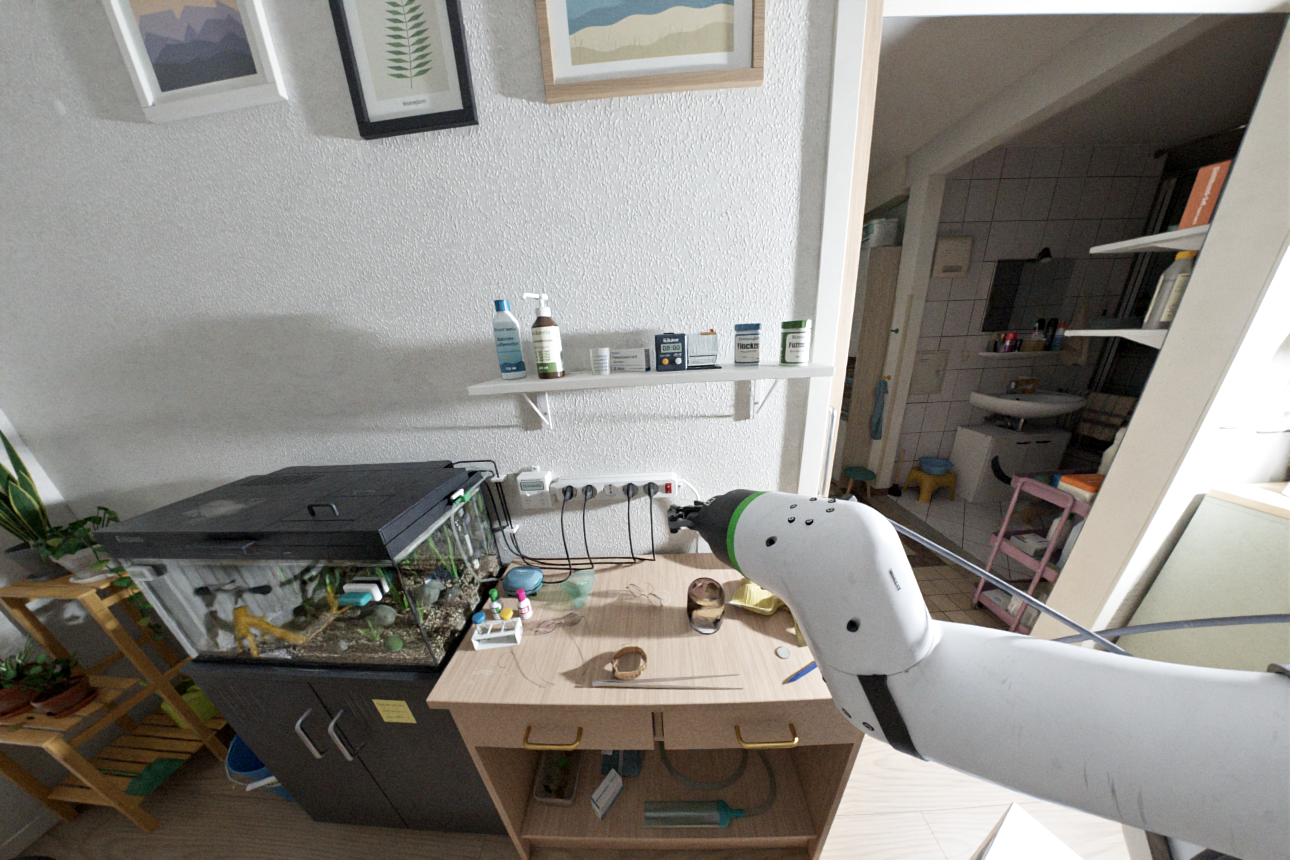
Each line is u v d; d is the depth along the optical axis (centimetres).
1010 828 39.8
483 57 55.1
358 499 58.5
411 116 57.0
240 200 63.3
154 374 76.5
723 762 87.0
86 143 59.9
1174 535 84.8
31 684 70.5
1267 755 12.1
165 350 74.3
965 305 211.4
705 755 88.9
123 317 71.8
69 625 90.0
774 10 51.9
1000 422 237.9
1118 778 14.6
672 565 83.3
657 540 88.5
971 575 162.2
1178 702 14.5
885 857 74.4
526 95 57.0
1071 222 192.4
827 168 58.6
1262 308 63.4
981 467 220.0
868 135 60.6
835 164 58.3
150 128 59.0
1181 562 83.1
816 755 71.9
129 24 53.0
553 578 80.9
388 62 55.0
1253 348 66.2
